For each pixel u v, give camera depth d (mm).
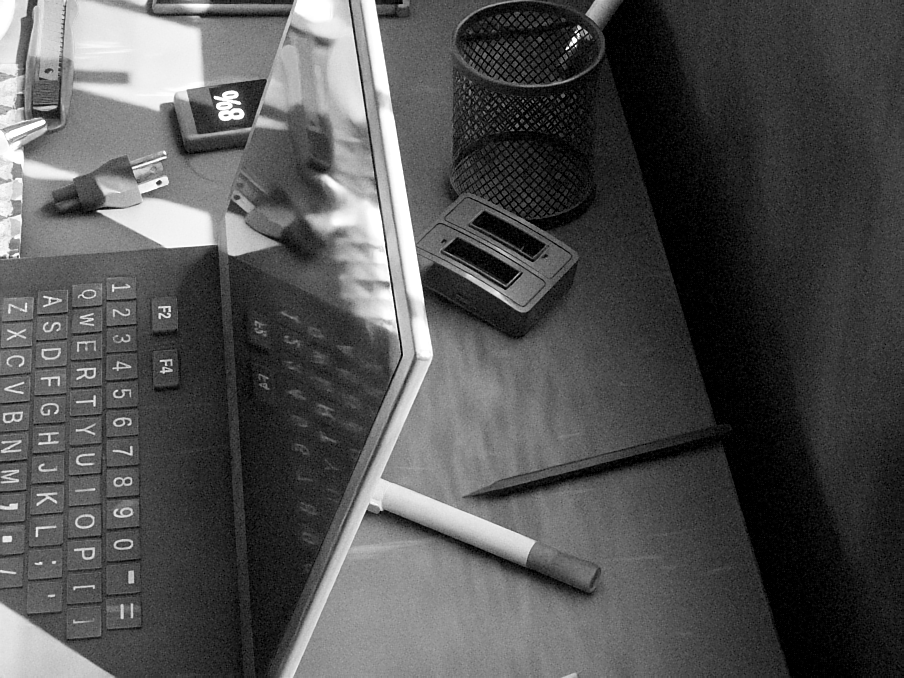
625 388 1083
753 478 1202
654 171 1421
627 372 1091
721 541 1007
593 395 1079
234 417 1008
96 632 934
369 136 853
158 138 1230
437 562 995
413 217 1181
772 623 971
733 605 978
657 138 1404
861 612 1003
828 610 1062
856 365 980
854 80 951
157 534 978
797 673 1135
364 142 858
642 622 970
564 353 1101
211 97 1238
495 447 1051
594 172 1196
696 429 1062
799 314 1076
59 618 941
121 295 1098
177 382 1047
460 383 1084
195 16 1322
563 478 1032
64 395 1045
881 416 947
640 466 1042
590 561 997
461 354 1100
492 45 1303
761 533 1192
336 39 934
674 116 1345
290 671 851
